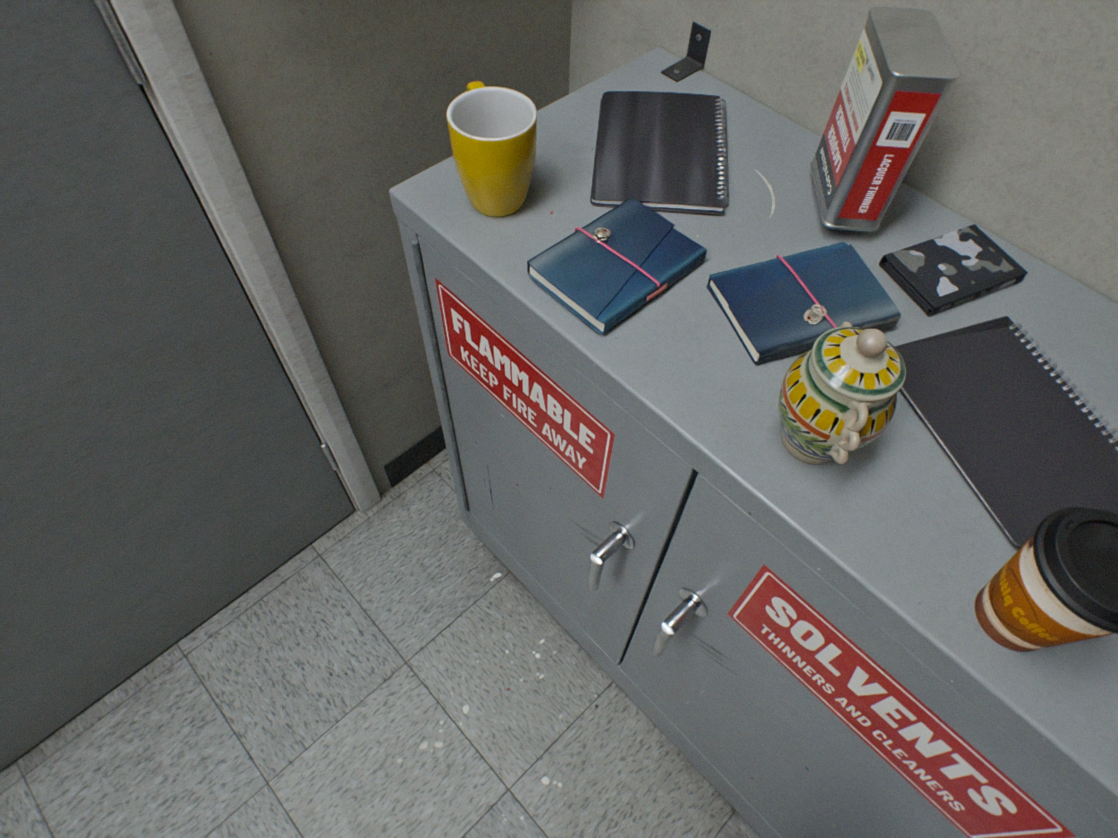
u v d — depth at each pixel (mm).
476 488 1263
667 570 826
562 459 868
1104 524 454
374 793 1242
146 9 654
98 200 746
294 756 1269
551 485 955
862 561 555
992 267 722
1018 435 612
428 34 903
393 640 1389
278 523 1357
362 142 935
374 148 955
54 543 997
